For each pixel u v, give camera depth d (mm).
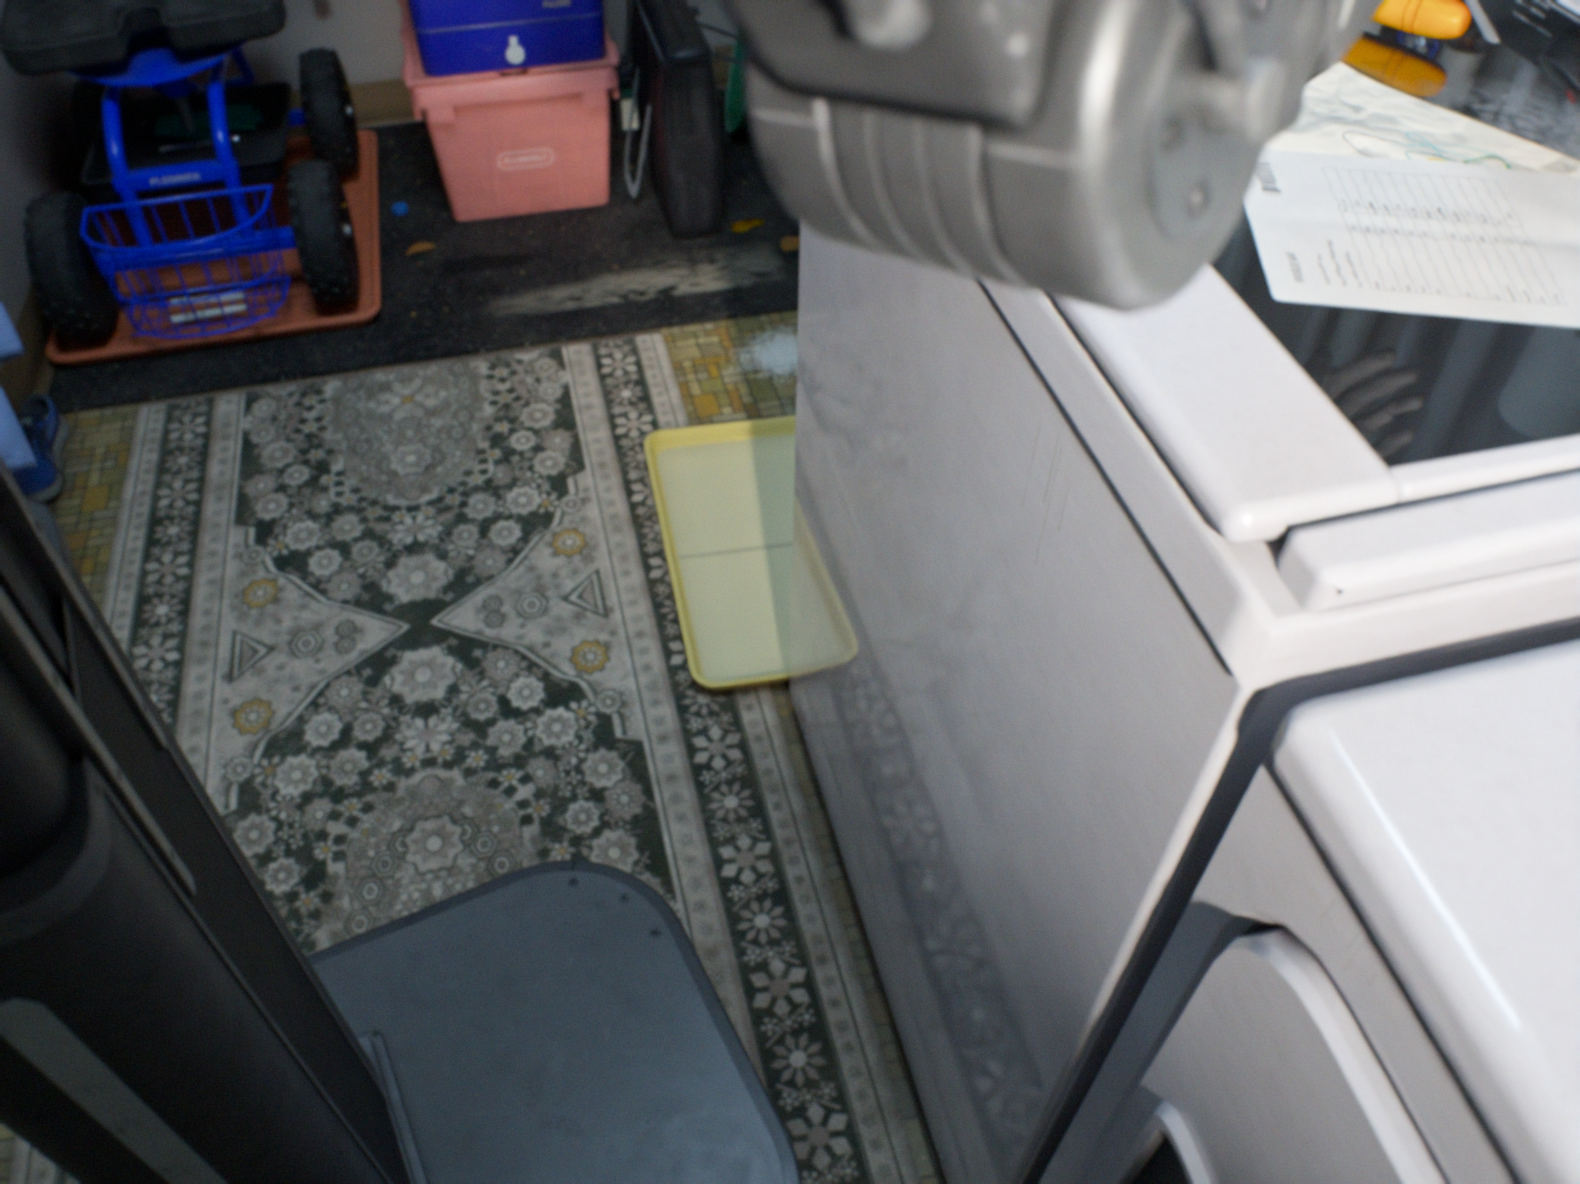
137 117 2219
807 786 1493
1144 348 515
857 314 922
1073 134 211
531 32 2122
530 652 1628
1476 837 394
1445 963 370
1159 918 600
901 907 1116
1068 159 214
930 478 815
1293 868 455
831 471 1095
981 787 820
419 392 2005
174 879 519
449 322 2144
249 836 1426
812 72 231
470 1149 950
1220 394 494
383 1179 789
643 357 2076
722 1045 1012
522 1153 949
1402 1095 408
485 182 2330
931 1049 1093
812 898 1379
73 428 1945
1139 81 210
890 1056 1262
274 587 1703
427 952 1065
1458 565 438
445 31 2083
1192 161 237
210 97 1962
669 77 2103
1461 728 425
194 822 610
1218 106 230
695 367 2071
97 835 425
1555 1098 337
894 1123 1207
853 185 252
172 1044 497
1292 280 557
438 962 1059
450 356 2082
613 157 2571
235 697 1568
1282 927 495
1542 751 419
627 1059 1003
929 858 987
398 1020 1022
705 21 2696
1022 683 710
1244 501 450
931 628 872
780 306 2188
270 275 2240
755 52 237
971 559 762
